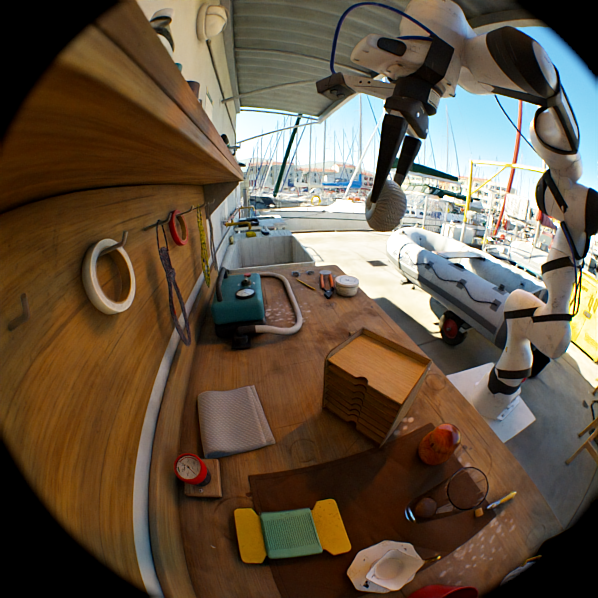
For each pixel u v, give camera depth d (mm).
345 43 809
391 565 108
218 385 482
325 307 844
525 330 383
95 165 87
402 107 151
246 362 566
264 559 134
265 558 137
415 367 352
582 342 1291
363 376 341
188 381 472
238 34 670
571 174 169
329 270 1194
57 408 70
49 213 85
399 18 427
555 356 281
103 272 201
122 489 101
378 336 422
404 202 226
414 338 1983
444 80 130
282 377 526
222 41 619
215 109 930
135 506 108
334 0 377
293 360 584
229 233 1763
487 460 261
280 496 255
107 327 200
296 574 111
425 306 2540
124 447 153
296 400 463
